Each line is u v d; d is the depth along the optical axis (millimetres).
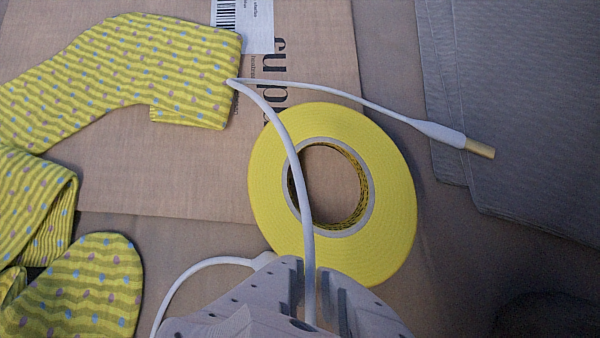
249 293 96
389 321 98
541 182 215
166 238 246
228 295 94
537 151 220
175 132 266
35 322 221
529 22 244
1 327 215
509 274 210
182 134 265
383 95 252
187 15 302
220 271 233
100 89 287
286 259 120
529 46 239
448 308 209
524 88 231
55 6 334
